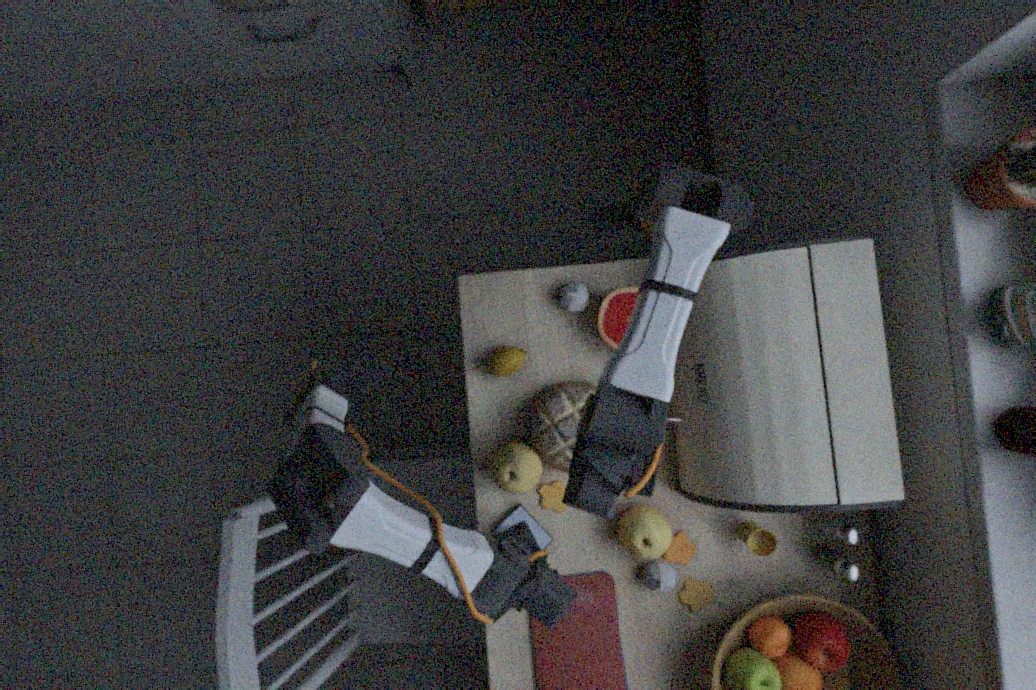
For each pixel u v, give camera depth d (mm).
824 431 798
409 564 636
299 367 1791
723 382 856
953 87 745
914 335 833
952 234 742
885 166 868
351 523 598
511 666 992
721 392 858
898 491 786
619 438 569
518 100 1776
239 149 1826
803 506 800
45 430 1835
